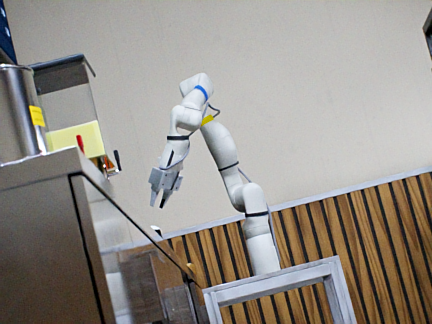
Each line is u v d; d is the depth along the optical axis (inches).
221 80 214.89
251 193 173.50
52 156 77.24
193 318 135.78
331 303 179.07
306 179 211.72
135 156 213.63
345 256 209.28
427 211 210.20
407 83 213.35
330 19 215.59
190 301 139.75
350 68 214.18
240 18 216.34
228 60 215.35
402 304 207.70
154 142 213.83
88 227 76.66
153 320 97.45
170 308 123.93
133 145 213.92
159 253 108.07
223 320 208.64
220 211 211.58
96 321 75.63
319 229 210.14
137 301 92.01
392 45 214.43
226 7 216.74
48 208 76.78
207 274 210.32
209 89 173.52
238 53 215.45
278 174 212.06
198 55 215.72
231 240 210.54
